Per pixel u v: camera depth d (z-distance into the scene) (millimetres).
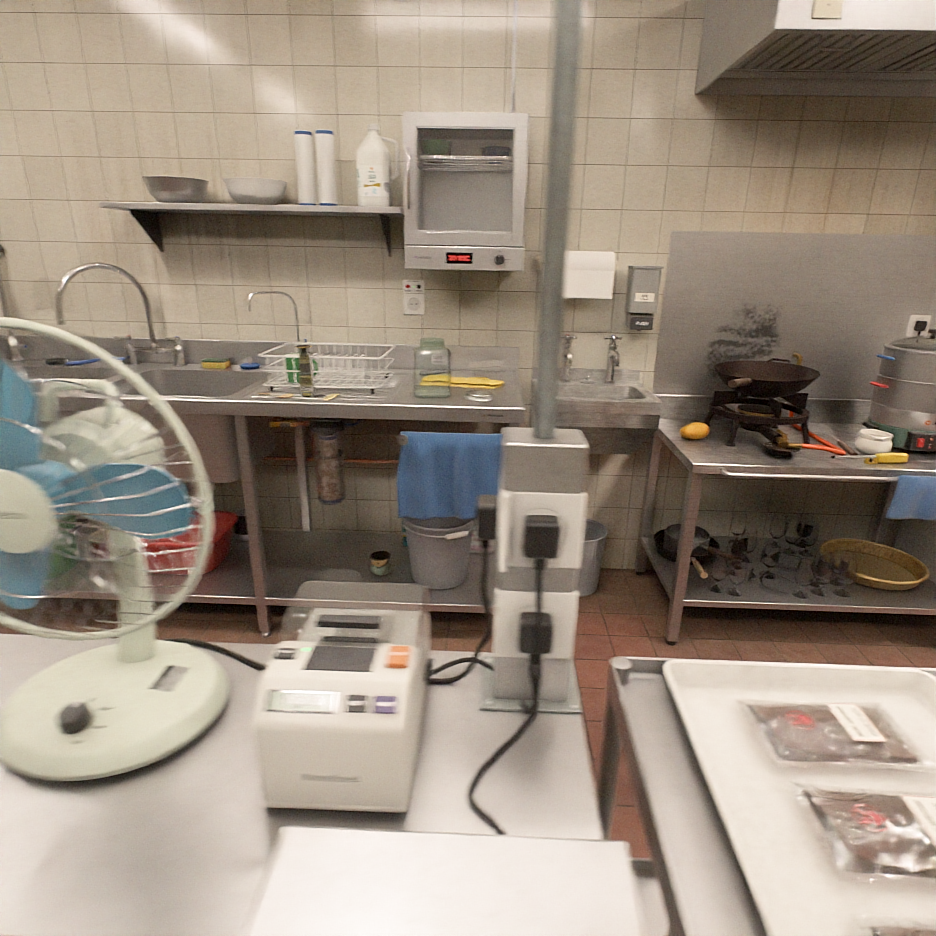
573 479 583
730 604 2172
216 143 2260
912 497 1919
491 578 2344
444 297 2415
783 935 463
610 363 2410
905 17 1512
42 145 2284
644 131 2196
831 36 1730
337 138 2240
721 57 1897
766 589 2256
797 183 2234
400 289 2411
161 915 451
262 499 2737
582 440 588
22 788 554
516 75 2152
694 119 2177
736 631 2334
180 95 2212
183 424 1997
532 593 626
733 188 2247
